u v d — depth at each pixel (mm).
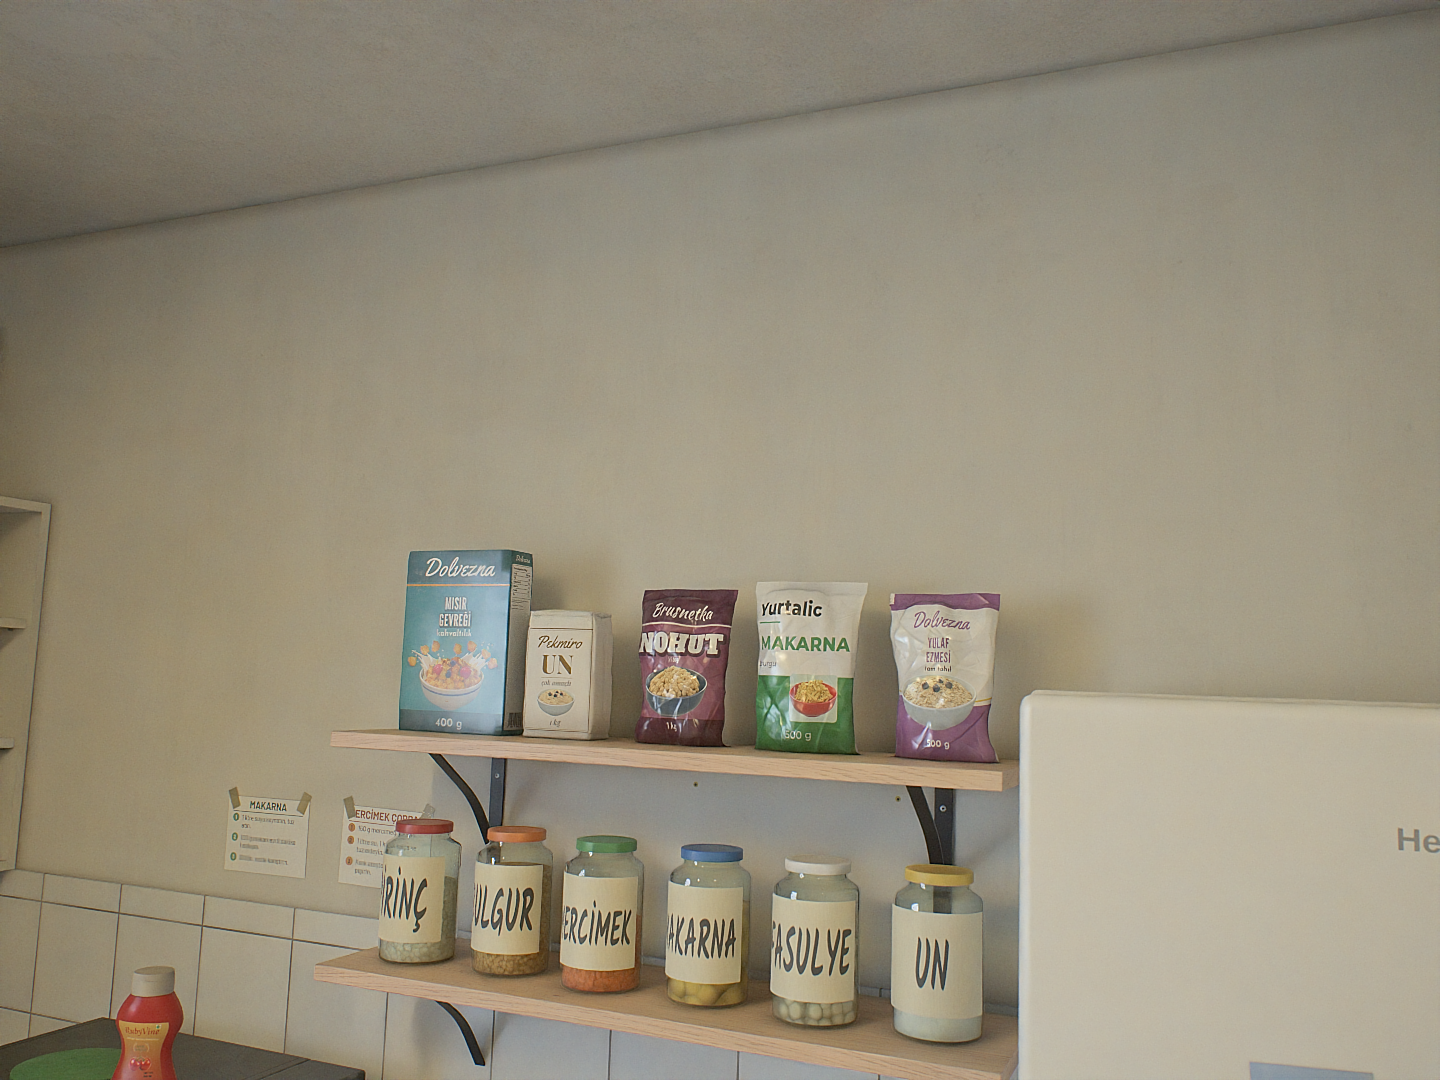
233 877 2047
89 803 2203
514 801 1845
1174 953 859
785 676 1547
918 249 1691
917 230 1695
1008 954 1528
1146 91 1590
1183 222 1551
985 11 1503
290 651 2057
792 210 1777
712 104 1769
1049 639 1555
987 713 1464
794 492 1722
